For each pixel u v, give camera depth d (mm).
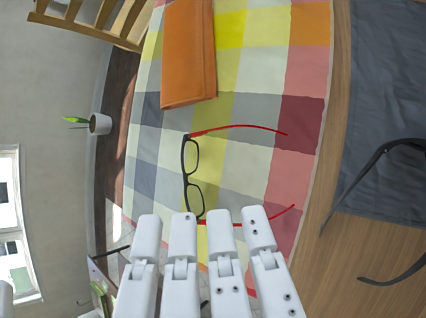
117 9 1844
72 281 1840
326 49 192
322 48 194
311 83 202
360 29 169
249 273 236
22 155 1343
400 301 132
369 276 159
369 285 157
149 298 66
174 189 307
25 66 1225
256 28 237
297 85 211
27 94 1306
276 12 221
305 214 204
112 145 1814
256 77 238
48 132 1555
